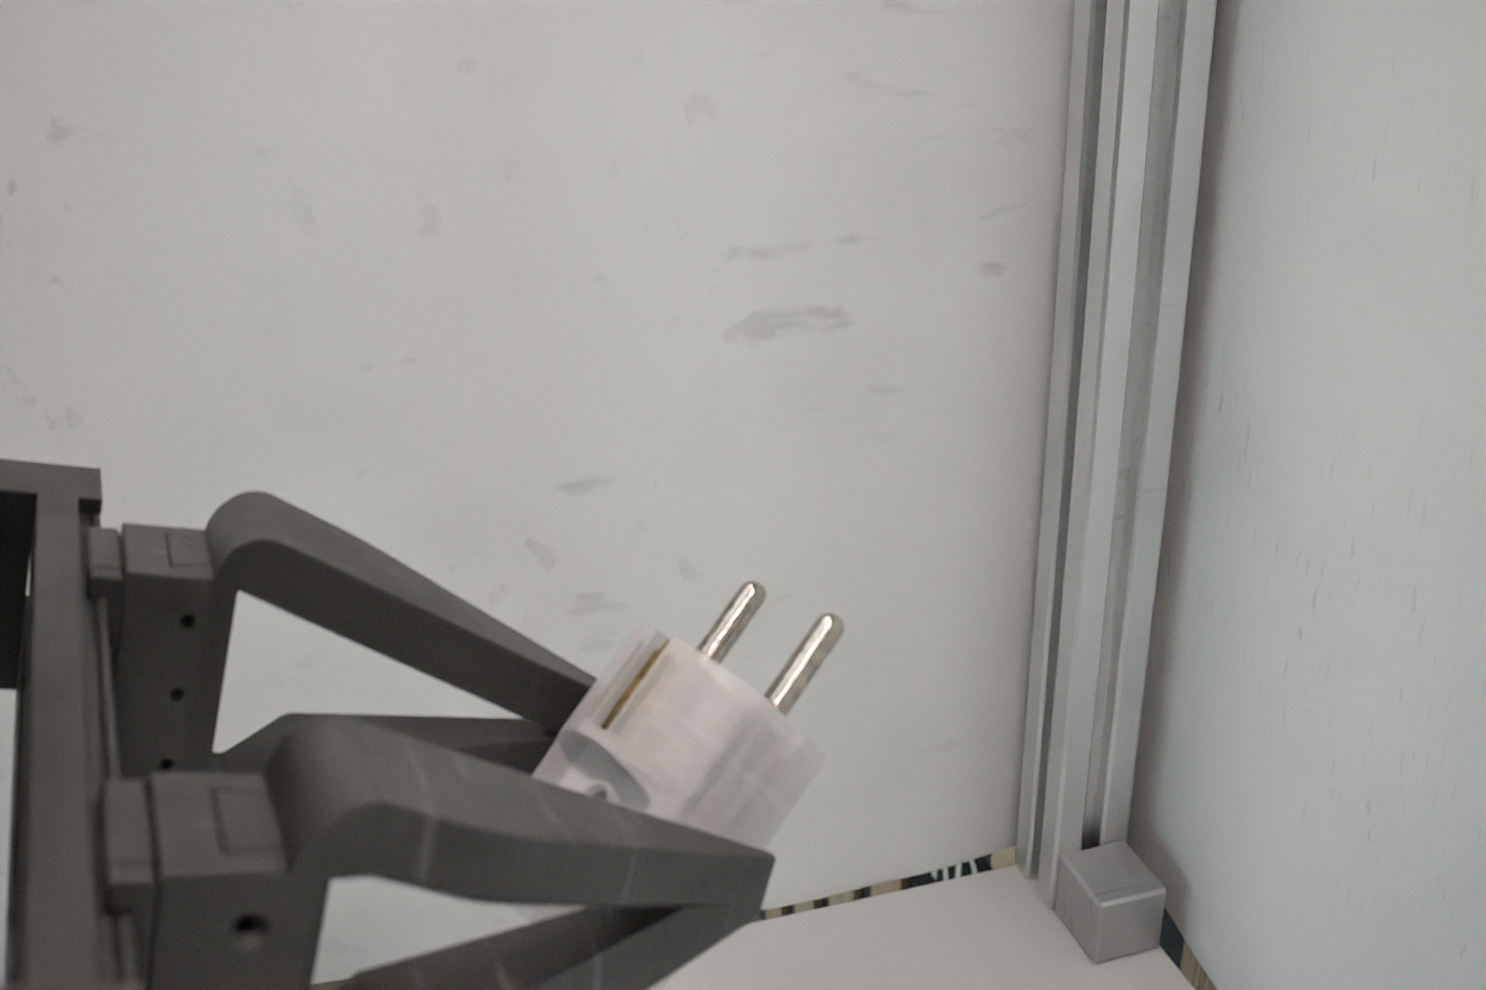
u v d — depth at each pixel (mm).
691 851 179
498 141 512
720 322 557
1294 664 537
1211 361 574
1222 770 599
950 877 1116
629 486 583
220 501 536
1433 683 470
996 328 595
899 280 572
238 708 572
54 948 118
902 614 637
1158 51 522
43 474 221
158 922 131
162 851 133
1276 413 529
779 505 594
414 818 141
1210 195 558
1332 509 504
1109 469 579
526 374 551
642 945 181
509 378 548
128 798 141
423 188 506
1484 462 434
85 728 153
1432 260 443
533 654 221
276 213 496
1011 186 572
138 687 198
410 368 528
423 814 142
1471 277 430
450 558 564
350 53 479
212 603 198
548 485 573
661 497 586
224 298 506
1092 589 601
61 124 468
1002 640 663
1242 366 549
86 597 190
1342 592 506
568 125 519
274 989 140
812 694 637
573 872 160
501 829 149
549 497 575
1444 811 469
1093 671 619
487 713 597
